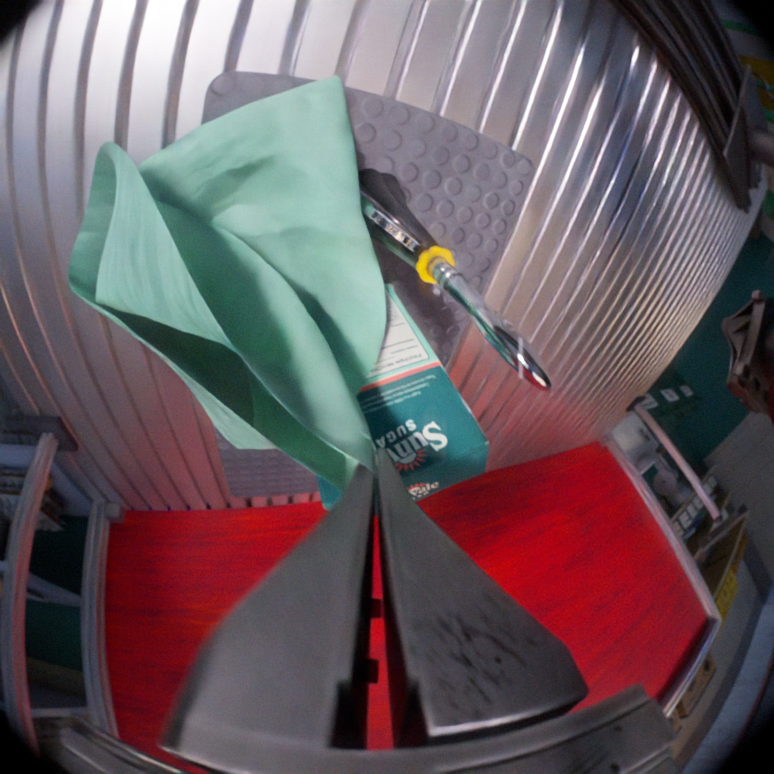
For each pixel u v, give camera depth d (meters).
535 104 0.175
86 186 0.124
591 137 0.202
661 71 0.137
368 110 0.161
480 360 0.385
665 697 0.251
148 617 0.286
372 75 0.144
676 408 1.476
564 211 0.259
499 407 0.484
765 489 1.149
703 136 0.199
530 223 0.262
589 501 0.667
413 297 0.286
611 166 0.227
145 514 0.402
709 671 0.467
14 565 0.116
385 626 0.064
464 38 0.131
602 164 0.225
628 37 0.114
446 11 0.112
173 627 0.292
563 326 0.389
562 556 0.537
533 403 0.518
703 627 0.377
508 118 0.183
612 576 0.507
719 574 0.904
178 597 0.329
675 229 0.317
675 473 0.983
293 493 0.480
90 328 0.195
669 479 0.941
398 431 0.164
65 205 0.123
